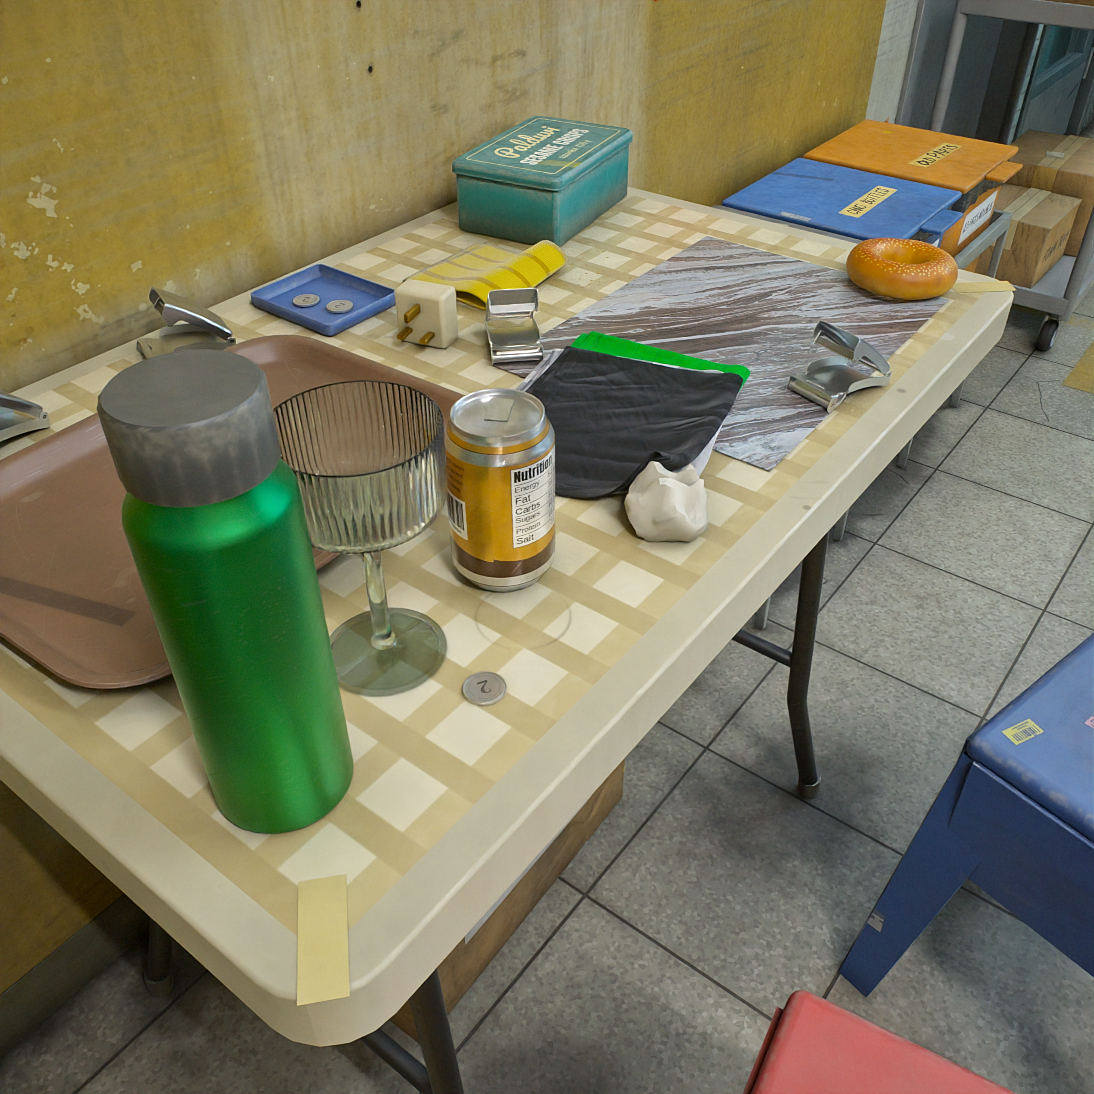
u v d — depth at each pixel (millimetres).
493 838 490
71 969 1160
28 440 771
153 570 391
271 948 446
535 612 617
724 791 1406
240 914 459
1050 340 2369
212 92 887
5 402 746
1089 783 884
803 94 1812
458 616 614
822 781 1419
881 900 1098
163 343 871
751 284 983
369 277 1004
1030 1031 1143
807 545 719
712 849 1332
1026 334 2480
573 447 739
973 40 2595
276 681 431
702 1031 1145
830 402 788
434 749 533
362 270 1017
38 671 579
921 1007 1165
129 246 879
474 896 487
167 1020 1157
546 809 518
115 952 1209
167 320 835
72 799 509
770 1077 691
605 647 593
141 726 547
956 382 904
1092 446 2087
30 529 679
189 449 358
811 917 1255
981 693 1548
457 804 506
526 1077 1106
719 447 757
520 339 872
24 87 762
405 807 504
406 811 502
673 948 1223
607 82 1337
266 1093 1094
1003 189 2490
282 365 855
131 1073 1111
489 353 878
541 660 584
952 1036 1139
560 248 996
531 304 855
